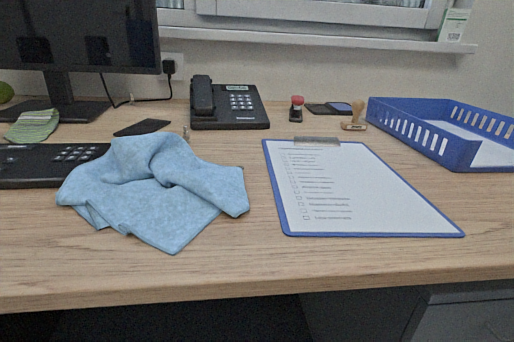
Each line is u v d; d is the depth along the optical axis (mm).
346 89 974
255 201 386
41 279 252
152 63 679
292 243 313
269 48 883
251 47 876
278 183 426
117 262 274
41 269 262
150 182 375
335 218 352
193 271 269
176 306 1057
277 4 886
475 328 489
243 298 1104
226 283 262
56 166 413
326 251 304
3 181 373
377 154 566
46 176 386
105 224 318
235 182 392
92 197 332
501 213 391
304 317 1044
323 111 849
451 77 1002
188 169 421
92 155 451
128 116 708
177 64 862
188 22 898
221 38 809
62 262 271
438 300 438
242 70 903
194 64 878
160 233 310
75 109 698
